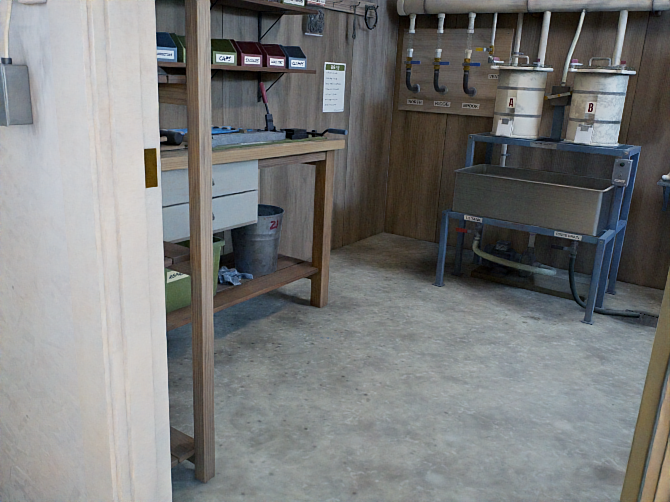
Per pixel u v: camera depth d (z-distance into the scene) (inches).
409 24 173.27
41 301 47.08
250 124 132.24
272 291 135.83
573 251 127.67
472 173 134.26
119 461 45.31
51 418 50.12
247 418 85.77
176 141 96.67
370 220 184.48
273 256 119.85
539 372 103.77
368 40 164.02
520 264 139.98
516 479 75.42
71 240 42.01
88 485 47.90
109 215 40.25
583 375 103.47
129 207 40.89
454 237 179.00
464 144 171.28
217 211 95.32
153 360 46.07
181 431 81.95
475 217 135.92
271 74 134.64
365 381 97.80
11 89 40.78
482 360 107.20
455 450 80.72
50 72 40.14
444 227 140.78
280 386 94.95
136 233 41.80
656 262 149.22
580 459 80.10
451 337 116.16
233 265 124.57
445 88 169.79
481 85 164.26
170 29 109.88
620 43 137.74
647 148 145.19
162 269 45.01
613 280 144.45
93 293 41.81
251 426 83.89
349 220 174.37
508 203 131.28
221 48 113.21
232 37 122.79
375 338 114.06
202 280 64.80
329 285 141.50
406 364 104.30
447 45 167.38
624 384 101.02
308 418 86.52
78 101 38.26
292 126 144.39
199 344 67.08
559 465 78.62
